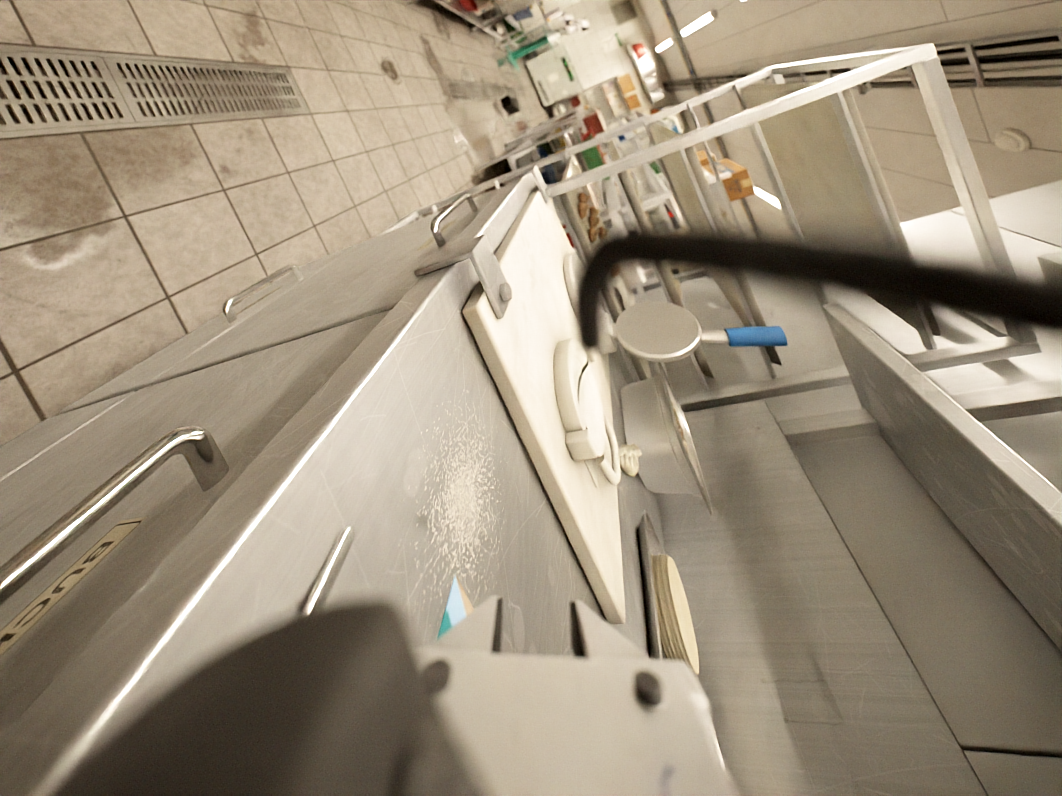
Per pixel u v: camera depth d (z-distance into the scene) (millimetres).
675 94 6906
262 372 306
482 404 280
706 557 544
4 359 544
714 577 520
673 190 1190
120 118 791
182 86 939
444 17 3319
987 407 579
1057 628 380
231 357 395
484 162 2794
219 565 119
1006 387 592
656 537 498
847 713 382
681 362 976
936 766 340
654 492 581
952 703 393
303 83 1342
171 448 173
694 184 739
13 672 127
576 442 339
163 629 104
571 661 75
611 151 1021
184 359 483
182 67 959
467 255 312
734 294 868
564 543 310
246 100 1096
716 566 530
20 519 237
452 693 67
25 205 621
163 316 729
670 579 436
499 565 231
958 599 452
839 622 439
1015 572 411
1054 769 344
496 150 3194
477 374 290
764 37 2933
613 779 55
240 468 187
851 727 374
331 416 173
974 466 404
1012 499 365
